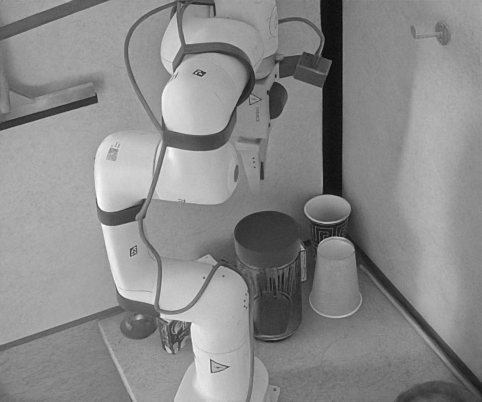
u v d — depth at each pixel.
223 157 0.948
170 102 0.911
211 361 1.129
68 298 1.382
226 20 1.017
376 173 1.373
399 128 1.258
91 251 1.351
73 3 0.253
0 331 1.358
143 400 1.282
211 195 0.958
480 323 1.204
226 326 1.086
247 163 1.212
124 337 1.394
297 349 1.350
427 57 1.126
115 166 0.973
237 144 1.184
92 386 1.515
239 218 1.448
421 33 1.121
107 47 1.171
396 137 1.275
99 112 1.222
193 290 1.074
